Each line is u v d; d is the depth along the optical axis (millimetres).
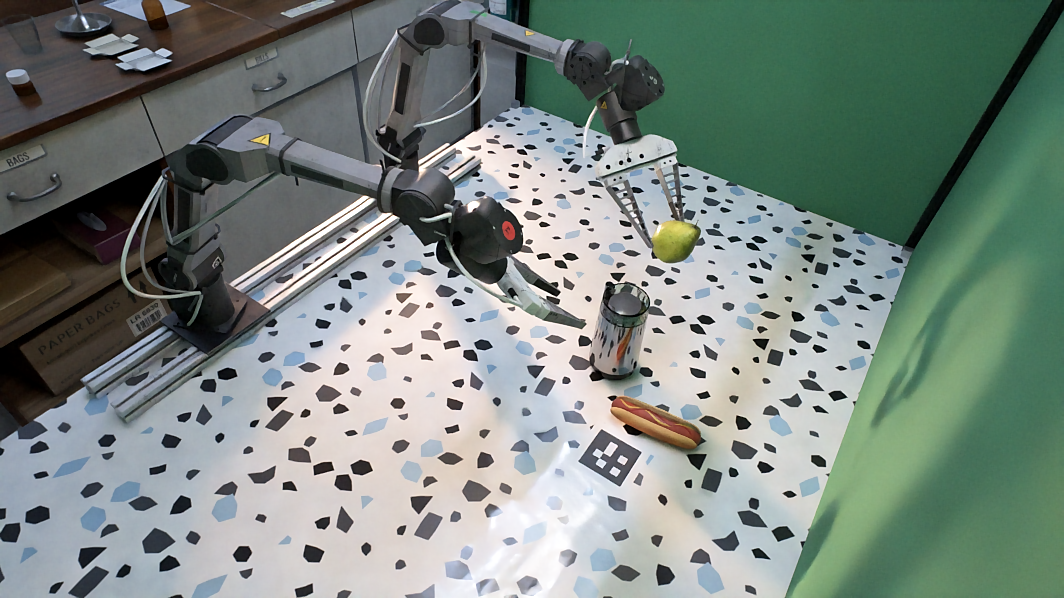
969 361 567
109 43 1719
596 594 853
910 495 541
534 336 1175
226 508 909
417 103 1266
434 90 2710
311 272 1226
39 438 971
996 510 368
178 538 875
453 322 1189
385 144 1310
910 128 1287
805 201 1496
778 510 956
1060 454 329
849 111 1332
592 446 1015
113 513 895
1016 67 1123
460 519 917
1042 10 1078
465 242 774
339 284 1243
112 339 1985
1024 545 319
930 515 470
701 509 949
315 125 2203
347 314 1188
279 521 900
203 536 879
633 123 1053
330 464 967
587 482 970
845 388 1130
